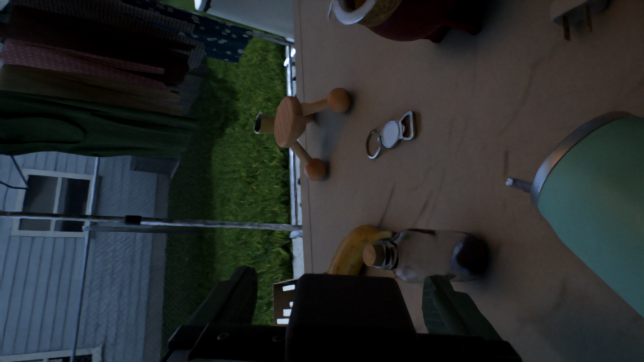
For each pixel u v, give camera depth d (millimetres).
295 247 2343
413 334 90
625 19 231
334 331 90
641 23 224
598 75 241
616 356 219
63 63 1581
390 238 405
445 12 296
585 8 238
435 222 351
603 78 239
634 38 226
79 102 1387
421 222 366
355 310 99
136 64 1609
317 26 616
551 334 251
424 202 366
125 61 1590
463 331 152
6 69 1382
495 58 311
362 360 90
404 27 300
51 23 1527
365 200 451
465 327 155
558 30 267
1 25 1530
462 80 339
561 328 246
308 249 568
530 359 262
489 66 315
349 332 90
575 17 250
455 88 345
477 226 310
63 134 1609
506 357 133
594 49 245
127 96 1616
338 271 428
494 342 141
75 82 1483
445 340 126
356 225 463
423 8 286
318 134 575
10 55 1502
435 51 372
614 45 235
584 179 174
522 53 290
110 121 1518
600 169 170
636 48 225
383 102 439
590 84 245
